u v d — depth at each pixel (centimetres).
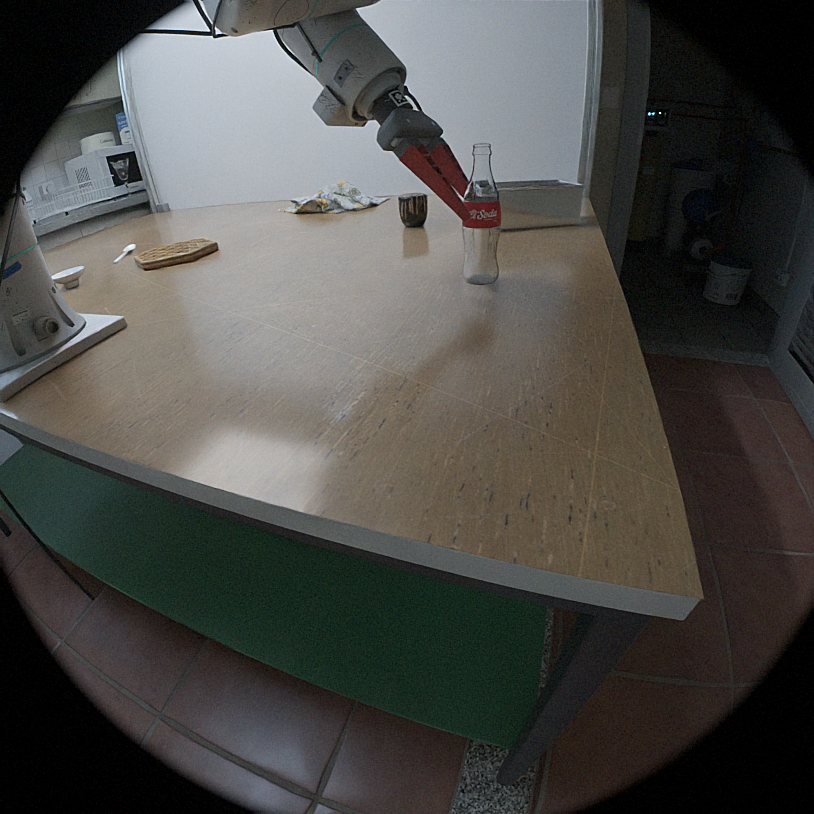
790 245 196.4
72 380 39.1
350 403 32.4
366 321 46.1
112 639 90.8
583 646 24.4
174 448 28.8
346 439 28.6
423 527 21.9
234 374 37.6
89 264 89.9
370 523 22.4
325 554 87.8
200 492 26.5
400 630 72.8
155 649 89.6
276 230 97.6
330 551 88.4
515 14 96.0
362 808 62.6
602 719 73.3
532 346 38.6
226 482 25.7
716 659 79.2
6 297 37.5
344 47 42.7
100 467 33.6
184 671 85.5
